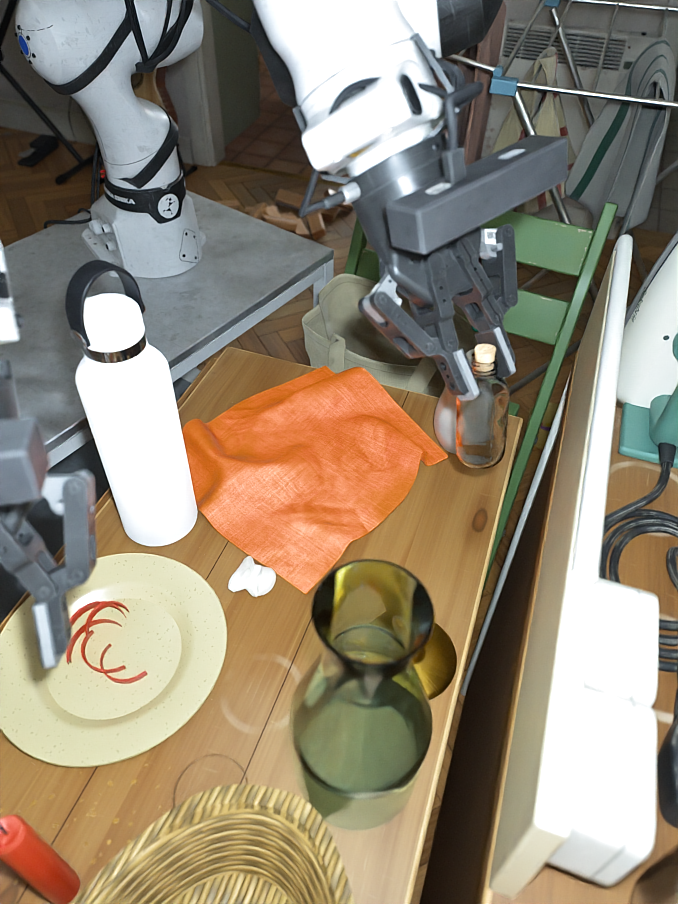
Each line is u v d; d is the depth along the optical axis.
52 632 0.374
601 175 1.347
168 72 2.748
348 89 0.397
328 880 0.418
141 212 1.046
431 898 0.825
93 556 0.386
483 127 1.363
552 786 0.307
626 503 0.574
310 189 0.423
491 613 1.102
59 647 0.376
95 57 0.874
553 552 0.471
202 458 0.728
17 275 1.108
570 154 1.342
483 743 0.681
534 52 2.200
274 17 0.425
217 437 0.764
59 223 1.224
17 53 2.918
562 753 0.317
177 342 0.999
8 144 3.042
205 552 0.661
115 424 0.543
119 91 0.916
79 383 0.534
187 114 2.841
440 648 0.587
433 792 0.517
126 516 0.636
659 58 1.125
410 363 1.178
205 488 0.711
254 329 2.155
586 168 1.352
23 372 0.942
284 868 0.452
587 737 0.339
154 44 0.917
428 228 0.386
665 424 0.570
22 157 2.867
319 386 0.795
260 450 0.755
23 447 0.284
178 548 0.664
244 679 0.573
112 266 0.486
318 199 2.780
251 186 2.842
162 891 0.445
